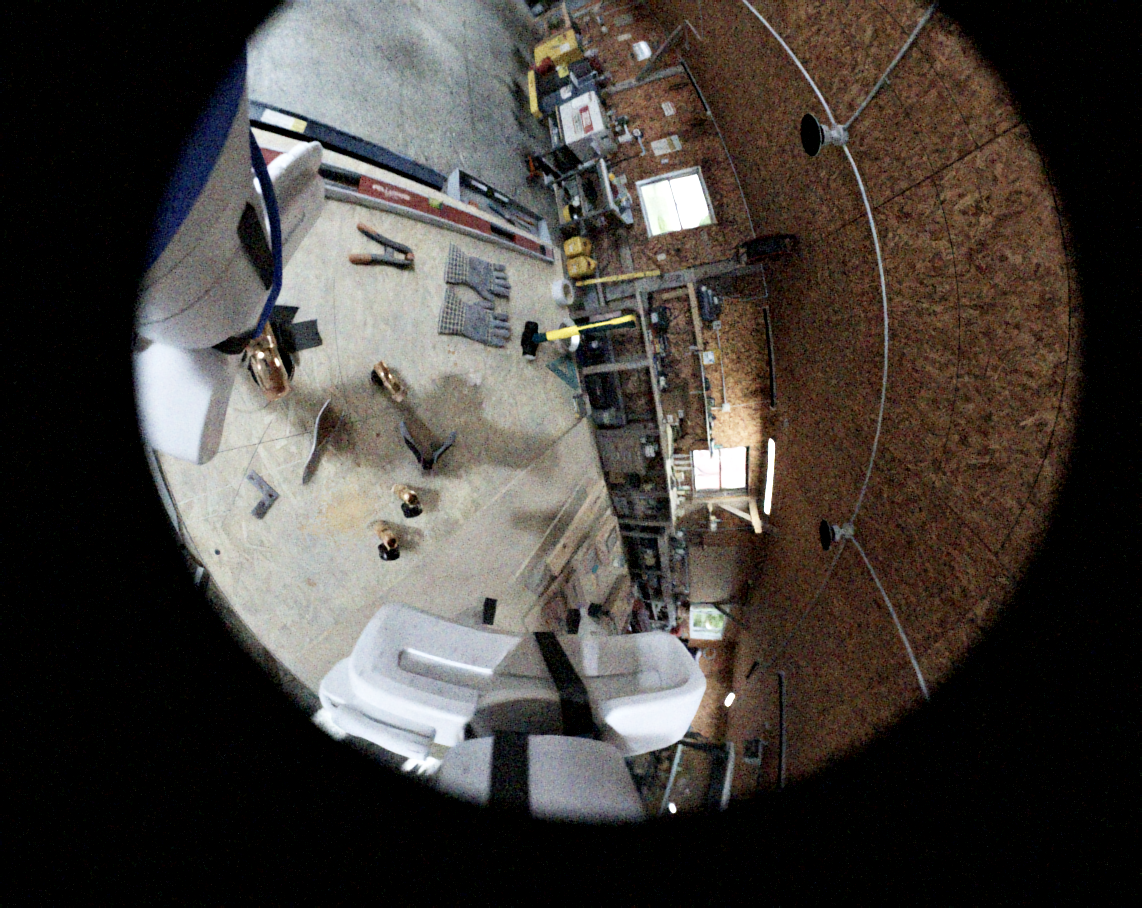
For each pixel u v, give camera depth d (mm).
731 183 2694
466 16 1102
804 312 1766
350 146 270
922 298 495
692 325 2926
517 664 61
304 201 64
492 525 536
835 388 1341
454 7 895
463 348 595
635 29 2440
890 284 678
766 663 1303
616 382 3629
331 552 175
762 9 466
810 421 1805
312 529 164
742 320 2969
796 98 791
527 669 59
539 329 937
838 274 1123
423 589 293
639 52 2577
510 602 468
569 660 68
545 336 799
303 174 56
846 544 910
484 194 809
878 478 766
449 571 369
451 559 389
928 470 430
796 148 1080
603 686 56
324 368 263
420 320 479
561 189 2918
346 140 256
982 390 231
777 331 2626
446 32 982
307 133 163
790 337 2208
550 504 787
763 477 3114
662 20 2021
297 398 208
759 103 1220
